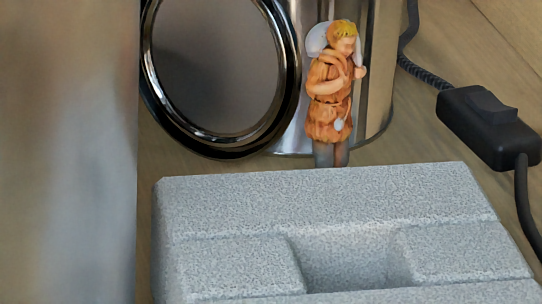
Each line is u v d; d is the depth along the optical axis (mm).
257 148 714
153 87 736
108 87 492
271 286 547
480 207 600
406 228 584
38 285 497
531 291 552
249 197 597
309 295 542
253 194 599
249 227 579
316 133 651
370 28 715
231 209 588
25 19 449
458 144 754
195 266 554
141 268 647
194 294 541
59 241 496
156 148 734
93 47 477
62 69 468
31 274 493
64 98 473
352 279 596
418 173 620
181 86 728
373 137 750
